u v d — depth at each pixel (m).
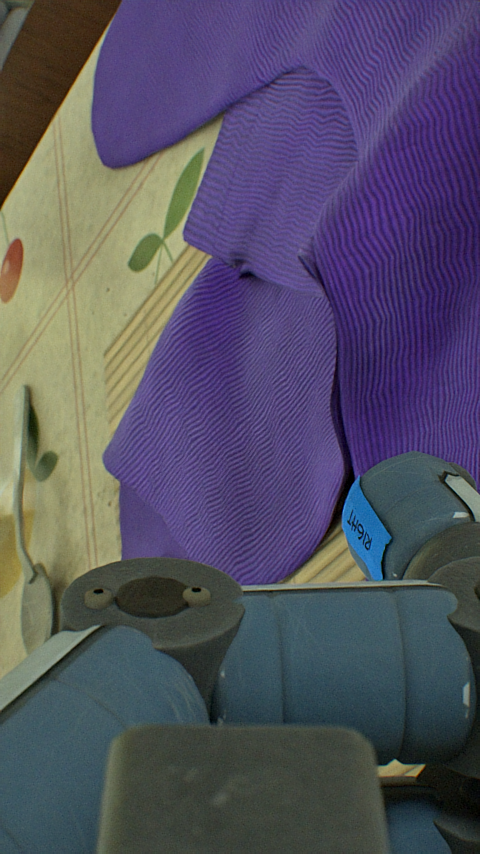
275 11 0.519
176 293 0.552
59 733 0.131
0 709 0.133
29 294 0.701
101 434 0.602
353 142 0.454
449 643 0.149
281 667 0.148
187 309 0.507
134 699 0.138
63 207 0.682
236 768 0.083
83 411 0.622
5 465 0.690
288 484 0.454
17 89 0.900
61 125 0.703
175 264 0.557
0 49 1.905
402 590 0.153
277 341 0.475
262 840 0.078
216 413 0.493
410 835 0.158
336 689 0.147
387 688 0.148
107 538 0.580
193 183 0.567
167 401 0.512
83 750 0.131
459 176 0.389
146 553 0.530
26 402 0.674
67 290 0.660
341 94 0.463
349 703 0.147
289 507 0.451
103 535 0.583
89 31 0.871
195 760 0.084
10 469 0.684
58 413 0.645
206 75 0.565
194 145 0.572
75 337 0.643
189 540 0.497
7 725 0.130
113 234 0.626
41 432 0.658
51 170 0.704
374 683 0.148
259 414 0.476
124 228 0.617
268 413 0.471
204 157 0.563
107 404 0.589
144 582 0.153
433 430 0.395
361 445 0.409
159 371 0.515
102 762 0.131
